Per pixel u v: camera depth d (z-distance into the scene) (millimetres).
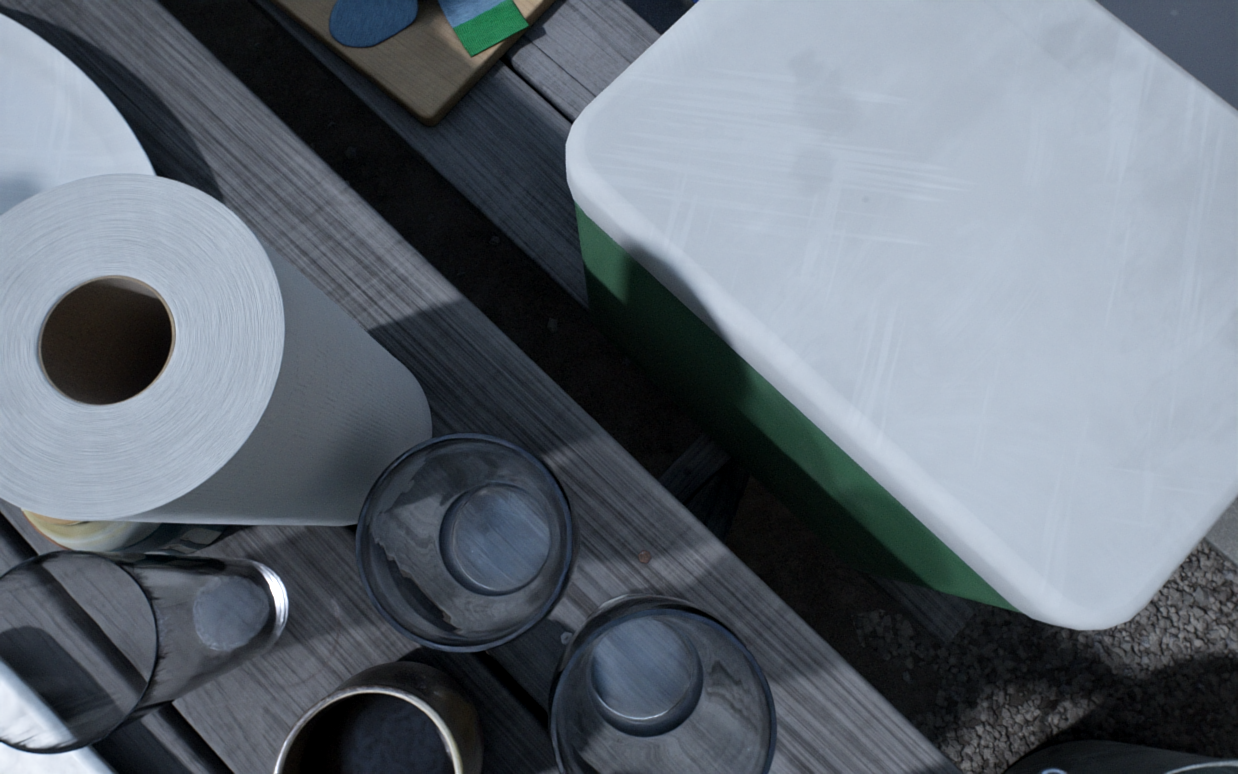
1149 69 475
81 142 488
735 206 461
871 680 1161
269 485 279
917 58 477
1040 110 471
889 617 1177
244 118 505
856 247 456
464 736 380
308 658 446
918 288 452
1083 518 429
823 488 594
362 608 451
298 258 488
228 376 240
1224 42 749
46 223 249
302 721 360
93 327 264
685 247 456
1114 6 796
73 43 514
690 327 527
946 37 479
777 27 481
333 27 843
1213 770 1056
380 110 852
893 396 441
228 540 458
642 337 666
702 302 462
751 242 457
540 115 850
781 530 1201
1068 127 469
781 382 463
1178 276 452
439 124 849
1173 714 1152
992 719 1150
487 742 438
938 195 462
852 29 481
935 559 511
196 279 245
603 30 868
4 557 457
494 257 1278
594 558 456
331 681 444
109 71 511
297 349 254
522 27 842
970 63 476
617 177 464
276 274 247
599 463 465
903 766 435
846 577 1188
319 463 304
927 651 1167
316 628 449
